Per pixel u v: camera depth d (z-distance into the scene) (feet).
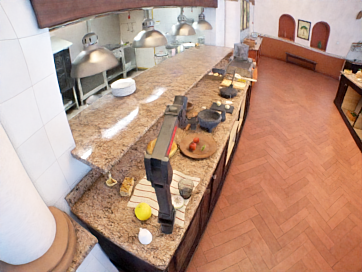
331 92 16.233
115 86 4.911
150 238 2.846
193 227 4.509
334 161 8.103
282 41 22.781
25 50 1.888
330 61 20.178
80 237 2.774
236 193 7.283
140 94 4.935
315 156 8.573
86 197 3.560
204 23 7.971
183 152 4.470
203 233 5.949
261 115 11.835
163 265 2.576
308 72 21.298
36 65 2.121
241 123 10.374
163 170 2.164
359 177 6.980
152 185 2.352
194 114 5.893
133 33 17.469
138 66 19.365
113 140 3.425
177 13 14.669
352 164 7.742
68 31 12.284
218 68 9.604
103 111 4.318
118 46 16.162
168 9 14.749
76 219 3.574
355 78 10.785
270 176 7.832
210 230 6.124
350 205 5.865
